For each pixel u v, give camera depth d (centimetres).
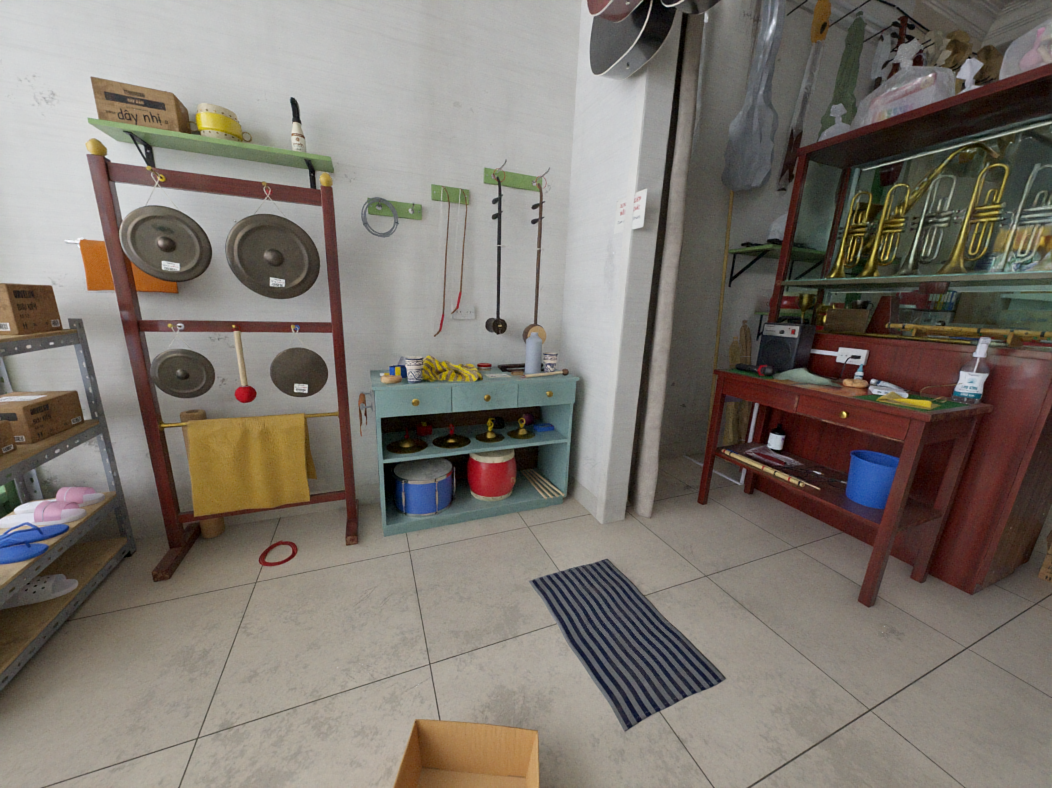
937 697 116.9
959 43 286.3
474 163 192.7
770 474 189.1
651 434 198.4
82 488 148.9
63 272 146.4
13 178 136.1
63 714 103.1
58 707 104.7
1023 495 149.4
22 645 113.7
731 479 259.6
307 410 190.3
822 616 146.4
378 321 193.1
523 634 133.4
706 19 213.5
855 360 189.7
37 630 118.8
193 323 148.2
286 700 108.8
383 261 187.5
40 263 143.6
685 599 152.3
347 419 177.5
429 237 192.9
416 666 120.3
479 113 188.2
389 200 180.9
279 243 147.7
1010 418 146.9
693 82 161.5
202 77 148.3
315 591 149.1
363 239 182.0
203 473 160.6
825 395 159.7
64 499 144.5
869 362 187.2
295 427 170.0
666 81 157.0
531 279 218.7
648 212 168.3
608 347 188.5
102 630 128.6
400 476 189.2
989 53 302.4
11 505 149.1
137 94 131.9
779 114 258.0
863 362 186.7
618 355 180.8
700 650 129.8
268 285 150.2
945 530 165.4
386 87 171.4
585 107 195.5
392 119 175.1
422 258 194.0
